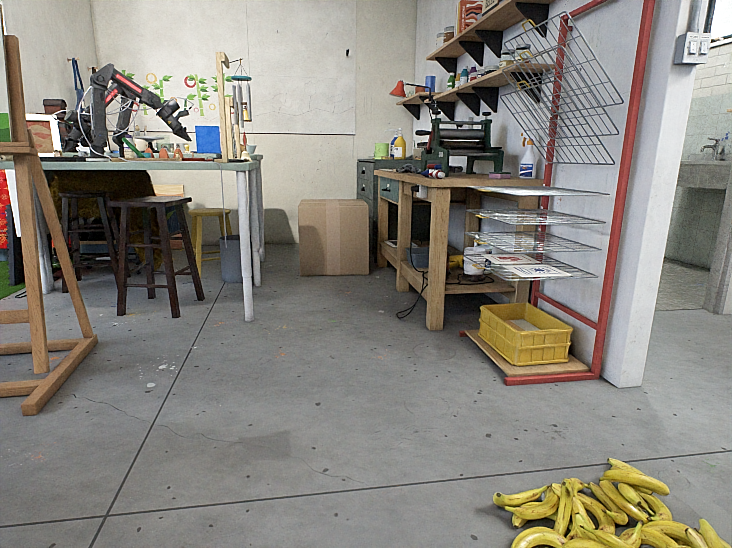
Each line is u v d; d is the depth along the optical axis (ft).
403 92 10.683
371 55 14.161
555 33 6.884
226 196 14.517
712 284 8.651
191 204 14.412
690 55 4.709
